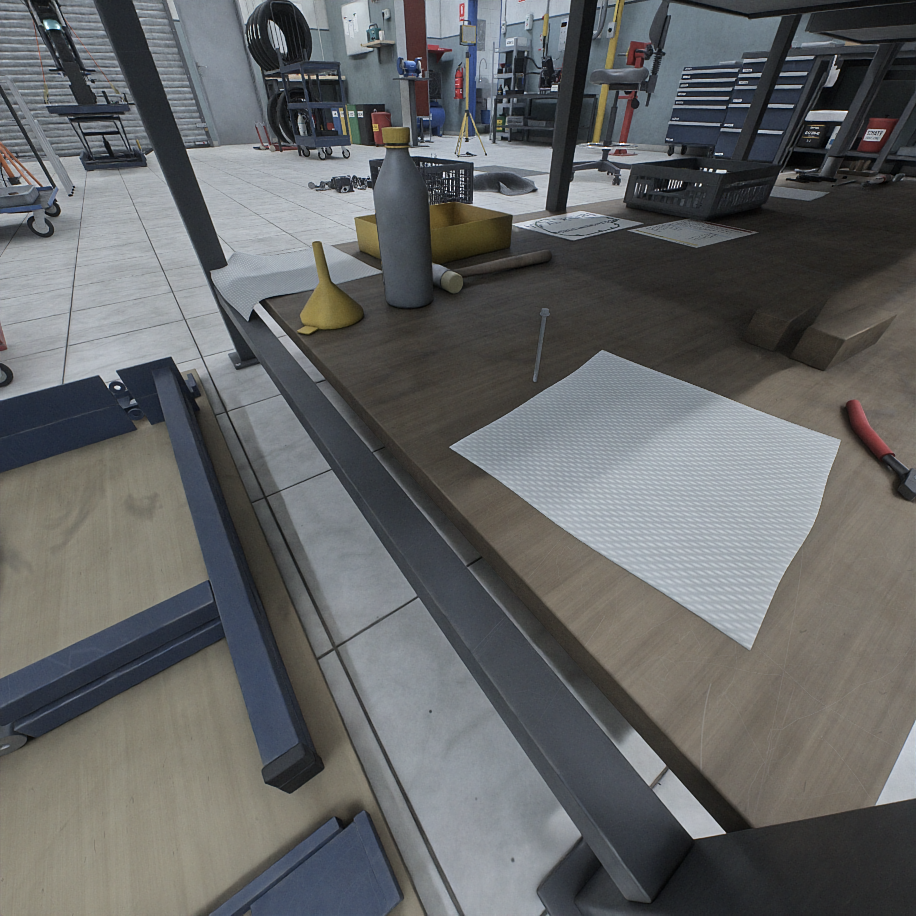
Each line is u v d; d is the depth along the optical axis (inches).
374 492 15.47
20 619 18.36
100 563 20.66
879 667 9.43
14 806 13.34
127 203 106.21
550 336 23.01
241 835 12.87
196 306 49.80
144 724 15.23
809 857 4.87
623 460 14.98
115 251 69.81
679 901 6.67
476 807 14.12
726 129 163.55
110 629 14.95
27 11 193.98
